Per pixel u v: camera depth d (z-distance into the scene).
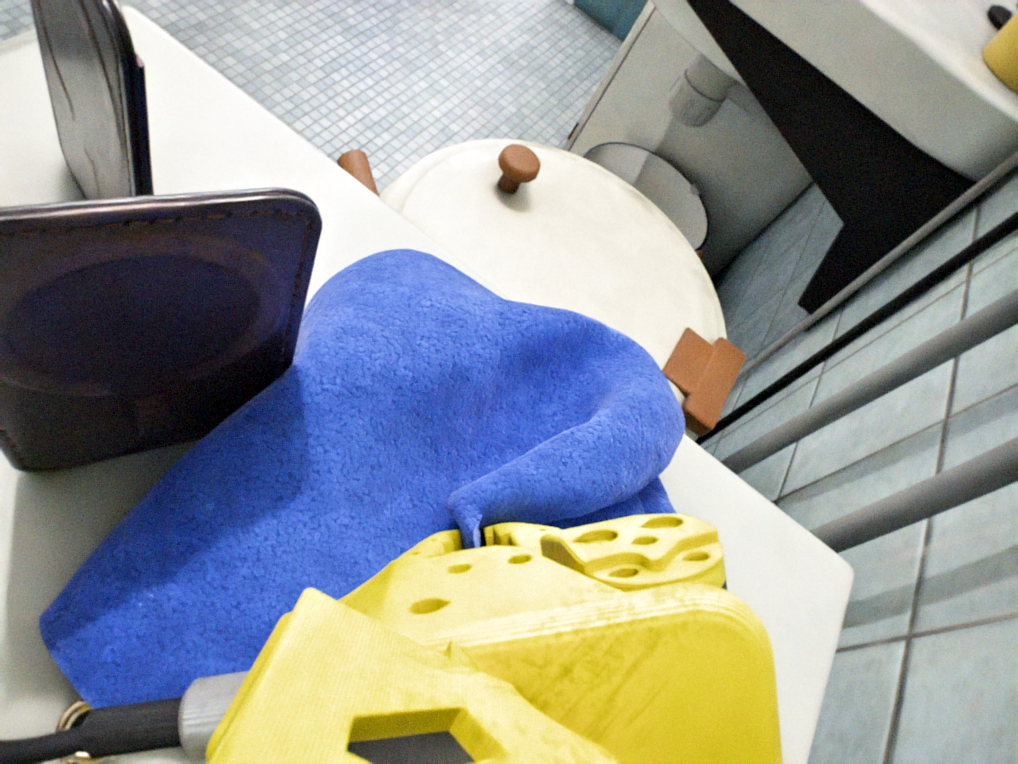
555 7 1.878
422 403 0.176
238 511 0.155
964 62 0.508
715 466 0.254
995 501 0.322
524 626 0.074
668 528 0.100
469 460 0.188
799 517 0.475
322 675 0.054
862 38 0.512
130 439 0.173
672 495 0.240
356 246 0.242
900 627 0.322
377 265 0.197
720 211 1.332
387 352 0.174
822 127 0.585
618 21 1.889
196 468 0.158
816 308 0.702
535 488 0.166
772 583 0.238
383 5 1.607
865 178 0.594
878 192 0.596
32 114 0.220
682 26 0.635
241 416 0.162
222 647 0.147
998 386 0.378
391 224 0.252
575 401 0.206
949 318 0.476
